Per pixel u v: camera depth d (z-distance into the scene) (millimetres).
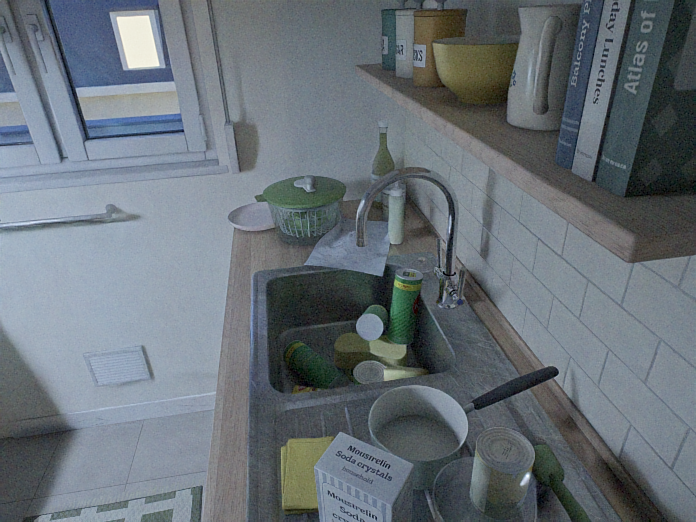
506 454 634
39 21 1379
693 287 539
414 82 896
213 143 1639
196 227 1694
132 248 1694
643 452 650
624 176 371
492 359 941
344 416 836
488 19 968
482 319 1062
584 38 396
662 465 618
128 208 1624
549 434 775
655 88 337
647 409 633
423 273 1245
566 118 433
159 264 1739
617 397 691
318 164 1655
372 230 1495
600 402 732
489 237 1061
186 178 1606
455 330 1027
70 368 1890
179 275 1772
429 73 861
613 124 375
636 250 322
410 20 934
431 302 1126
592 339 734
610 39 366
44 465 1869
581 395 779
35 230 1610
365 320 1160
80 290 1739
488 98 710
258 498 697
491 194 1026
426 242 1408
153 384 1990
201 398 2050
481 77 672
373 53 1512
